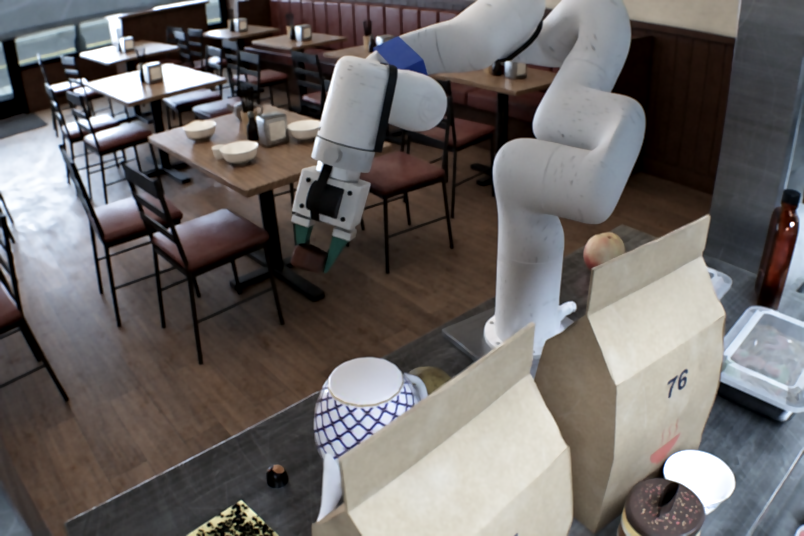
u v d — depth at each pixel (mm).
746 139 1082
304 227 812
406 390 648
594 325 589
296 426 849
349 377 655
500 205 865
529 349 502
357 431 621
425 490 434
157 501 728
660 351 620
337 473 646
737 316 1037
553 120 862
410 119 786
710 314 666
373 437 391
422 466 438
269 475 747
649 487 635
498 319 959
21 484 417
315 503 730
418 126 801
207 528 686
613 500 664
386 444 401
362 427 620
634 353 604
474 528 446
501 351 469
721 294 1011
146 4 276
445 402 436
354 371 663
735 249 1176
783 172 1056
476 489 458
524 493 482
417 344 1007
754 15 983
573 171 786
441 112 805
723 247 1196
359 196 778
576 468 675
